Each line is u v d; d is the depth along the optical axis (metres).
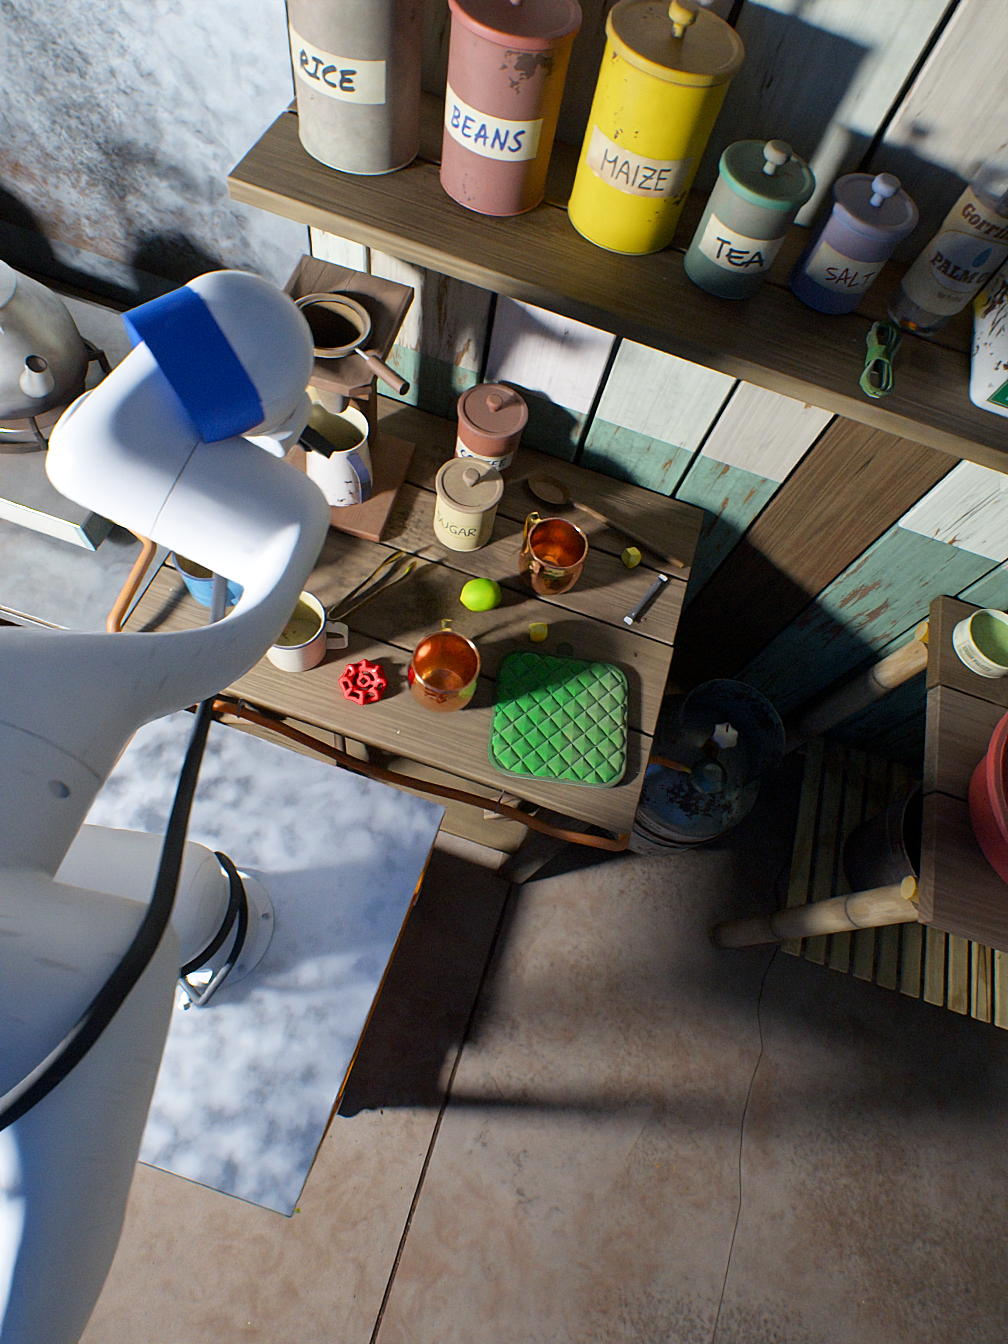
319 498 0.413
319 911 0.834
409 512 1.124
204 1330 1.284
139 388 0.362
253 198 0.699
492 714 0.995
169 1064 0.751
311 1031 0.783
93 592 0.986
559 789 0.974
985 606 1.228
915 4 0.626
